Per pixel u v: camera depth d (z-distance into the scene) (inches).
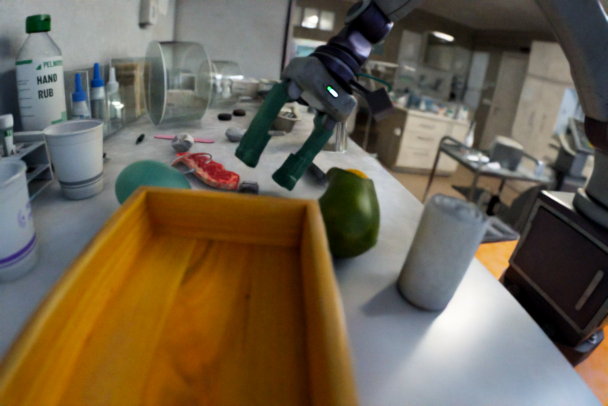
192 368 5.43
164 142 19.66
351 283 9.18
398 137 135.26
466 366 6.43
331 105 12.62
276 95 11.68
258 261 9.00
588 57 9.09
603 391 10.17
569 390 5.29
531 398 5.32
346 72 11.81
